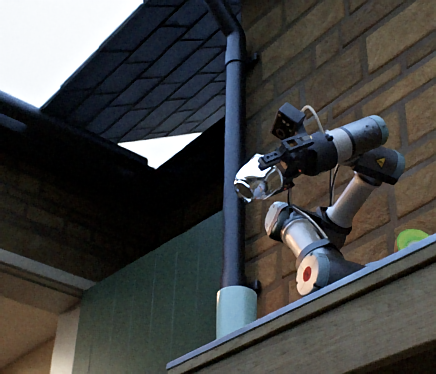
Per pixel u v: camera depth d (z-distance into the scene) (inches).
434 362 49.26
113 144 152.52
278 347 45.56
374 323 40.30
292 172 57.07
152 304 127.30
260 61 103.62
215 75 166.64
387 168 63.41
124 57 138.17
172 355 117.42
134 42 134.14
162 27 133.29
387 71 81.59
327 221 67.11
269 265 85.03
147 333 124.90
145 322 126.62
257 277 85.92
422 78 76.86
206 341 112.54
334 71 89.12
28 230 146.19
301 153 55.68
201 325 114.96
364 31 87.54
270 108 97.05
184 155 155.59
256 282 84.58
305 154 55.92
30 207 148.63
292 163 55.30
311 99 90.61
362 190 64.94
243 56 103.24
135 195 160.74
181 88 165.23
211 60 157.45
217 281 116.32
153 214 166.53
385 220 73.44
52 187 154.01
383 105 80.02
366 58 85.47
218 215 123.08
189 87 166.74
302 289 58.19
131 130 176.95
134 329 128.27
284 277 82.33
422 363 49.44
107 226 158.59
